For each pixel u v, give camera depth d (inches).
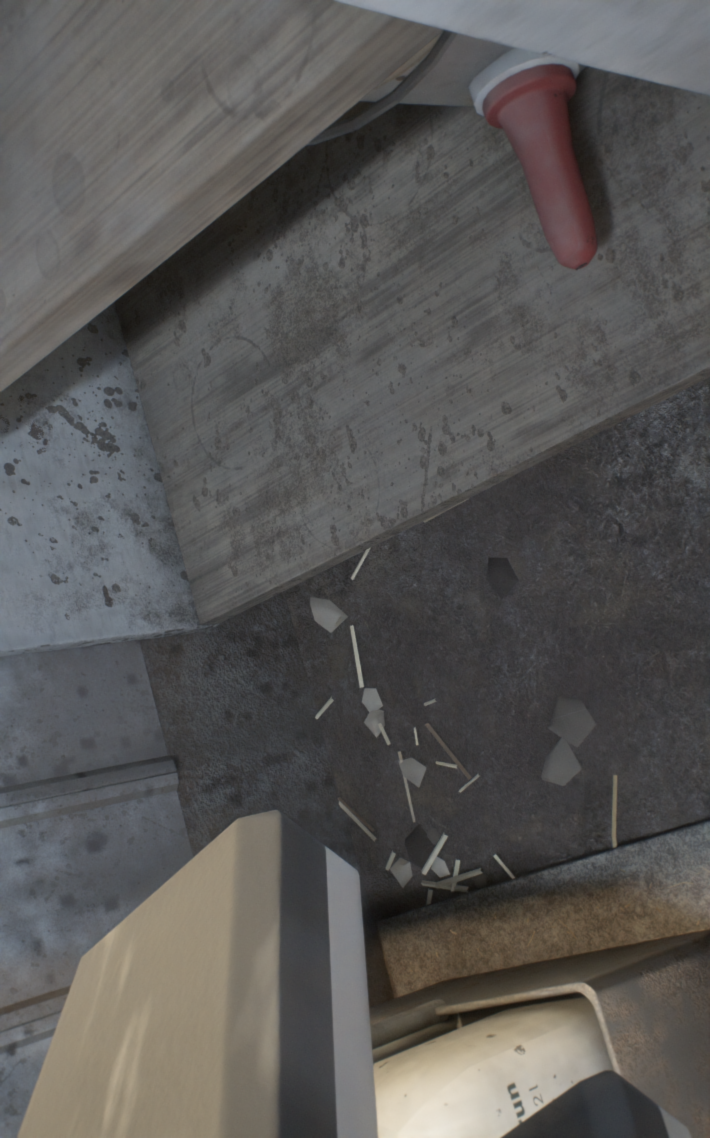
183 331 40.76
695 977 33.22
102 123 17.87
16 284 19.33
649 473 35.80
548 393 32.38
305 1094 3.20
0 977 35.41
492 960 39.74
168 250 18.16
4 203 19.39
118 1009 3.84
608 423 31.80
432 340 34.58
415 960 41.67
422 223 34.59
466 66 28.88
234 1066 3.21
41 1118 3.78
